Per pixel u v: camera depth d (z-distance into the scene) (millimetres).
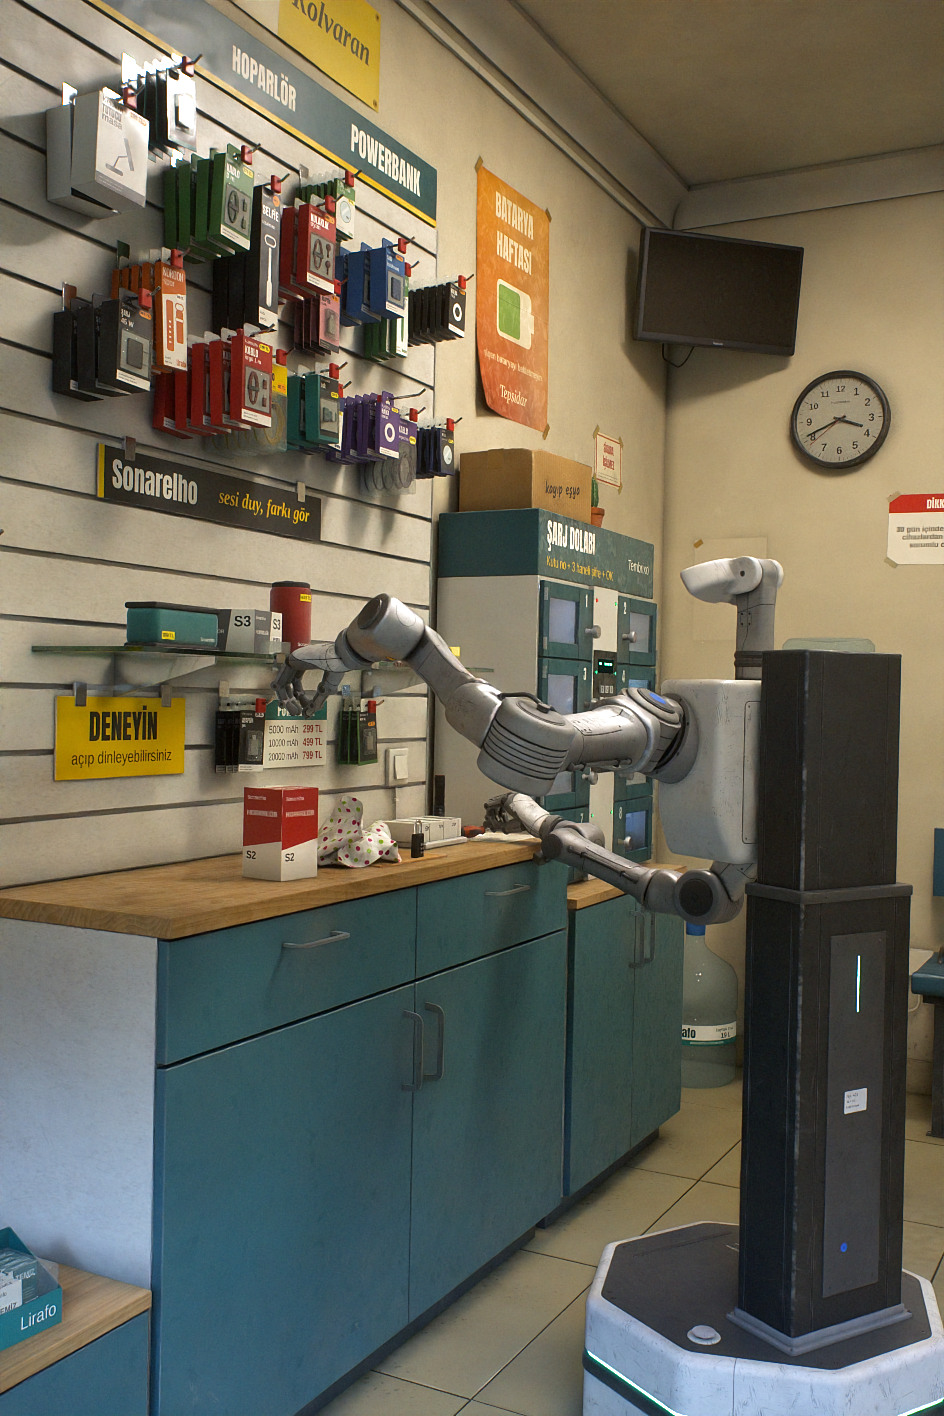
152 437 2237
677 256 4059
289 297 2473
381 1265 2252
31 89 1988
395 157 2899
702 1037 4082
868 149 4037
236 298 2332
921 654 4100
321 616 2686
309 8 2622
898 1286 2021
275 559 2546
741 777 2015
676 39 3392
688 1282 2128
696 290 4093
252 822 2152
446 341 3152
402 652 1913
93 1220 1816
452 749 3094
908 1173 3394
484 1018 2568
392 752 2916
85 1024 1824
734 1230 2342
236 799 2472
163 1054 1762
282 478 2560
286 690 2061
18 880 2000
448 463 2875
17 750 2004
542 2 3226
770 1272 1944
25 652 2002
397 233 2924
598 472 3977
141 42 2193
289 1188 2012
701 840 2053
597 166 3924
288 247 2402
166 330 2106
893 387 4141
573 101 3673
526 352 3527
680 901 2419
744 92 3678
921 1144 3624
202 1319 1838
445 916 2422
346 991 2139
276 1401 1995
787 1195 1917
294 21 2581
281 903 1968
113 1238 1799
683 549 4456
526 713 1650
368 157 2805
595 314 3935
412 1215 2341
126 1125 1789
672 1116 3820
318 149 2644
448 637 3099
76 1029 1831
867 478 4177
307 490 2649
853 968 1955
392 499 2916
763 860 1990
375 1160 2228
